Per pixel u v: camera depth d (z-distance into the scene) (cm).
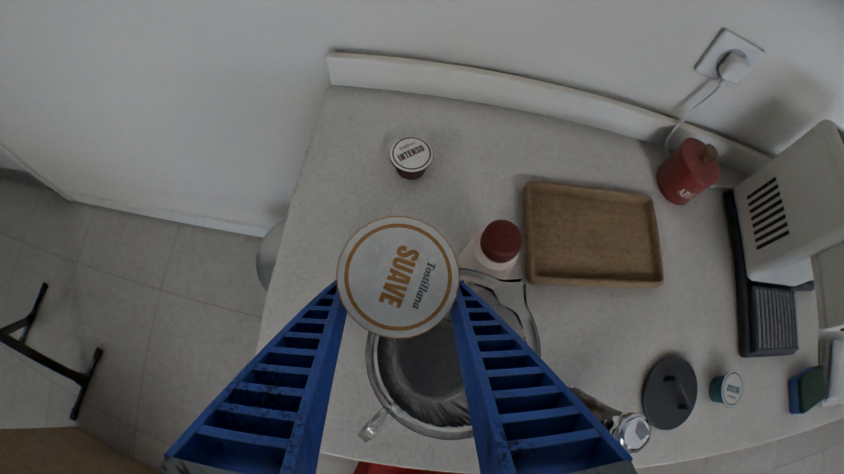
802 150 31.1
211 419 8.8
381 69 49.6
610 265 44.3
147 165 94.4
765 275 38.3
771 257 36.6
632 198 46.8
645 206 47.5
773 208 37.0
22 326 106.9
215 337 124.4
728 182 51.1
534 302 43.1
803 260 31.2
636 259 44.7
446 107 52.9
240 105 64.8
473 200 47.6
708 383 38.8
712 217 48.3
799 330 41.1
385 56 48.6
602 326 42.0
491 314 15.2
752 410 36.7
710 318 42.3
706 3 29.5
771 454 103.9
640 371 39.9
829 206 26.4
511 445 8.5
